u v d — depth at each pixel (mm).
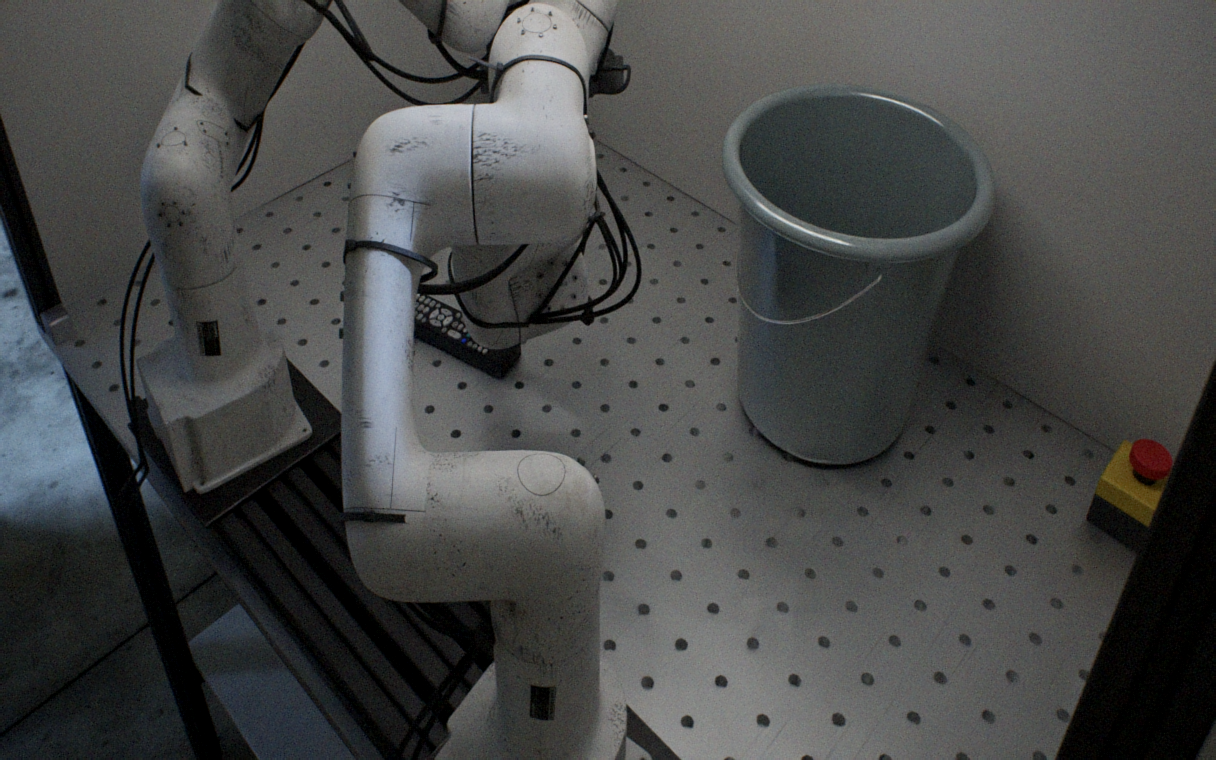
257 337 1031
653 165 1539
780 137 1142
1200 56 939
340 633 916
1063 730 905
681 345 1266
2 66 1141
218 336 982
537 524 624
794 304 1013
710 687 929
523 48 707
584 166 676
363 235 651
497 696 741
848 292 977
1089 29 1002
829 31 1223
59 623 1954
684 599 997
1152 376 1084
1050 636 974
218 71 979
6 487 2193
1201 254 1002
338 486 1036
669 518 1069
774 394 1096
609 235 874
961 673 944
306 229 1428
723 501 1087
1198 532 239
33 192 1216
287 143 1463
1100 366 1124
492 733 752
